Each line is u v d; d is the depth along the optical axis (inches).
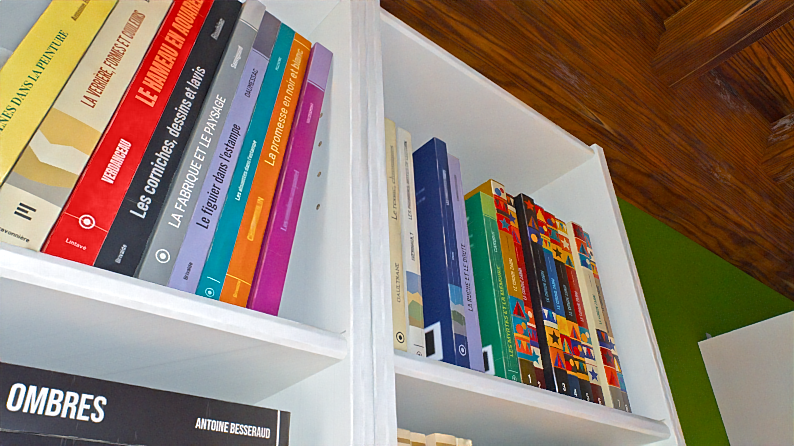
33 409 11.10
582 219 31.21
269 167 18.04
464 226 22.89
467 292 21.26
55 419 11.26
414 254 20.46
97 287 12.10
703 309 61.98
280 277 16.20
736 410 52.90
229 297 15.25
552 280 25.23
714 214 65.44
